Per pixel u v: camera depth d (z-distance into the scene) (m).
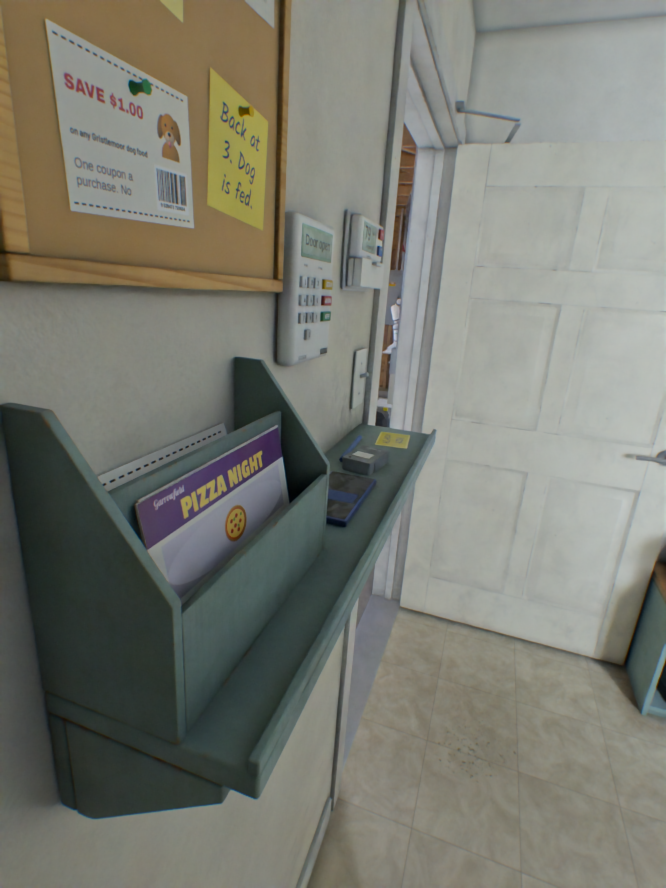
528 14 1.612
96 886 0.414
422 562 2.241
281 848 0.976
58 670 0.308
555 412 1.875
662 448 1.786
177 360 0.404
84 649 0.294
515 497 2.024
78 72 0.265
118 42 0.287
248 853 0.784
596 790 1.529
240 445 0.410
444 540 2.178
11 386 0.268
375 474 0.743
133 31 0.296
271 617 0.403
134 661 0.281
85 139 0.275
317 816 1.272
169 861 0.531
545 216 1.712
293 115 0.530
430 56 1.125
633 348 1.732
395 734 1.675
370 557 0.496
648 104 1.642
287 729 0.311
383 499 0.655
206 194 0.390
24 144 0.244
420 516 2.182
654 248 1.633
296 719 0.327
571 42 1.665
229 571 0.316
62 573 0.281
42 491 0.268
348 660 1.265
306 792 1.107
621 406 1.795
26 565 0.290
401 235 6.494
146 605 0.265
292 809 1.010
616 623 2.018
